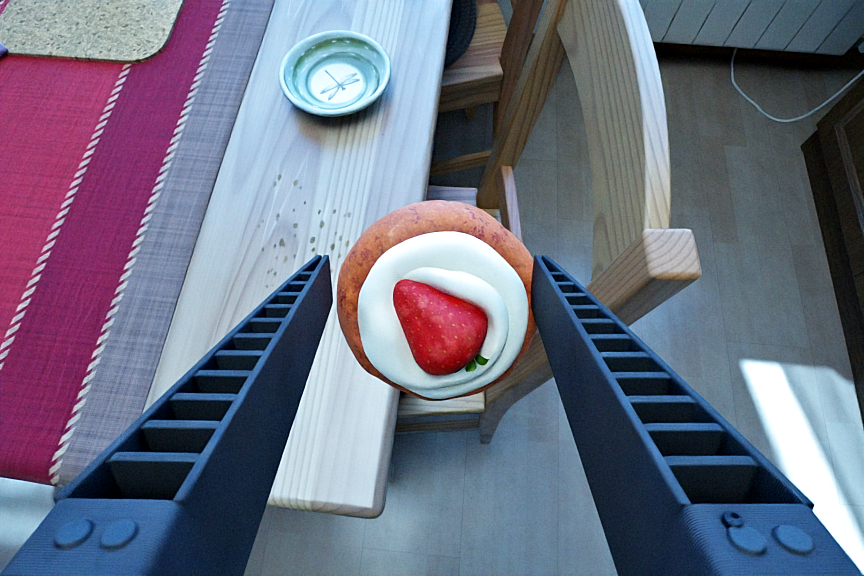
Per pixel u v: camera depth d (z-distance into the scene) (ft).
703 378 3.654
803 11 3.972
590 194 4.236
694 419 0.309
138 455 0.263
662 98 1.064
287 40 1.560
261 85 1.493
